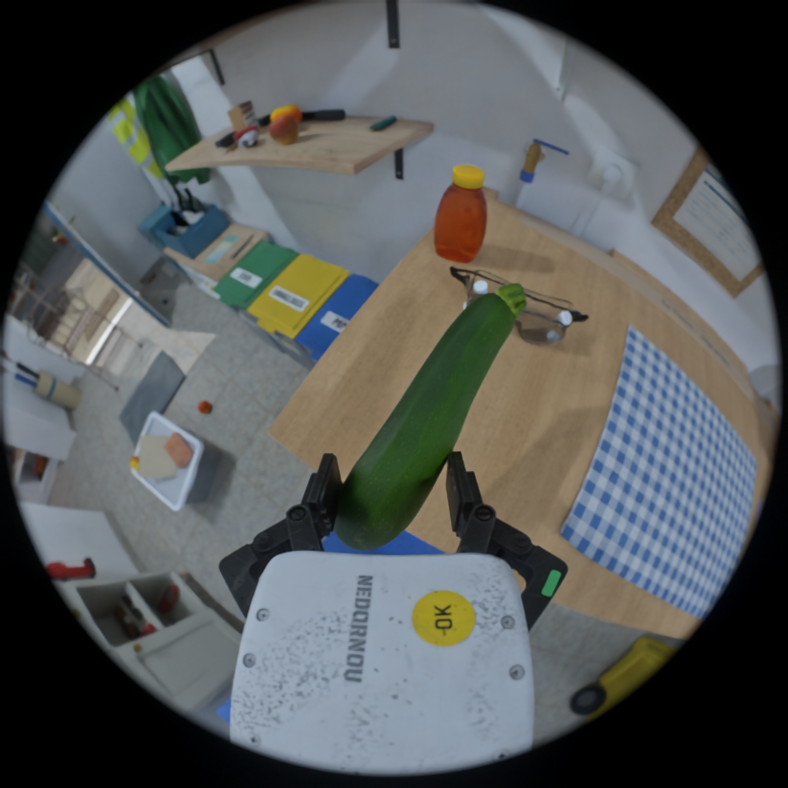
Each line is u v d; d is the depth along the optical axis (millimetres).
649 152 207
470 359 147
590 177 320
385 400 312
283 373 1335
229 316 1506
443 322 347
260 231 1121
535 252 396
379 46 264
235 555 99
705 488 222
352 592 75
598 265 387
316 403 314
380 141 358
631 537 223
